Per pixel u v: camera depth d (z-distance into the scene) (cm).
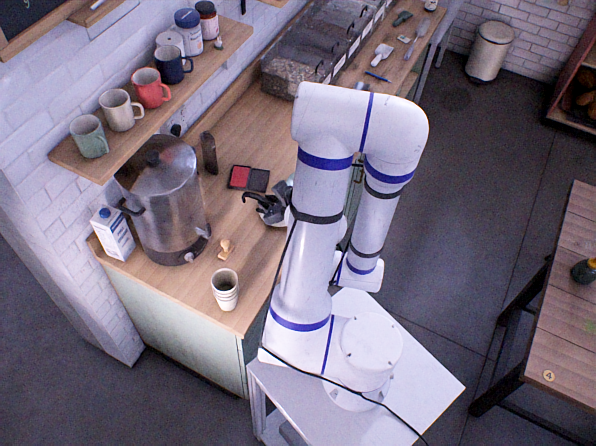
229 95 209.9
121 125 136.5
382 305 263.5
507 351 226.0
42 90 123.3
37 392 230.8
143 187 137.6
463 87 367.9
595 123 326.6
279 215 153.0
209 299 163.0
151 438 221.5
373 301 162.3
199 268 169.4
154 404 230.0
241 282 167.0
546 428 208.6
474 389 239.6
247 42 209.7
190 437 222.4
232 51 163.3
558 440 227.3
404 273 275.2
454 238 289.9
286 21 235.9
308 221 107.6
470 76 371.5
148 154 140.1
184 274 167.9
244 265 170.8
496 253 285.0
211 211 183.3
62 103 131.0
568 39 344.1
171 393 233.2
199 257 171.9
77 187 150.6
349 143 98.0
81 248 164.6
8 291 259.7
